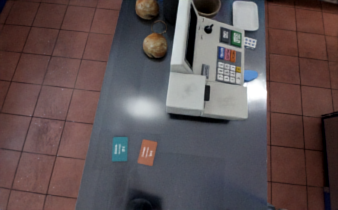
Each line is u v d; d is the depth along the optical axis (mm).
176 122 658
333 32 1821
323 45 1779
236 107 562
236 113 557
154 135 644
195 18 592
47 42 1697
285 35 1793
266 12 1854
